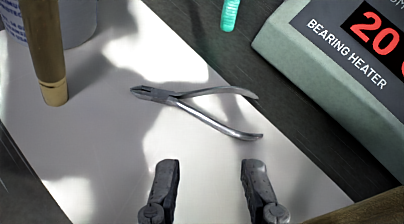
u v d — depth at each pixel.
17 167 0.161
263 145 0.234
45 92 0.177
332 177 0.241
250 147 0.228
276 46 0.270
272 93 0.280
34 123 0.180
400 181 0.246
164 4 0.307
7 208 0.146
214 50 0.290
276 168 0.225
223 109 0.243
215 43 0.297
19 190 0.154
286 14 0.259
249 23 0.343
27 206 0.151
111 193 0.171
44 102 0.191
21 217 0.146
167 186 0.128
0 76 0.190
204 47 0.287
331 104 0.261
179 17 0.302
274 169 0.224
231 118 0.240
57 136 0.180
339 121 0.264
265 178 0.135
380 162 0.253
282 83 0.295
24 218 0.147
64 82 0.178
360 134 0.254
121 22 0.265
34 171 0.164
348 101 0.247
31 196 0.155
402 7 0.237
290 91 0.292
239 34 0.322
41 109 0.187
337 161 0.254
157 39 0.268
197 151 0.209
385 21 0.239
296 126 0.263
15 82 0.192
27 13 0.122
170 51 0.264
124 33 0.257
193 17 0.311
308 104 0.289
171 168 0.140
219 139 0.223
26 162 0.165
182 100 0.234
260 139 0.237
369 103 0.235
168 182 0.131
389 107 0.231
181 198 0.184
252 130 0.240
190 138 0.214
